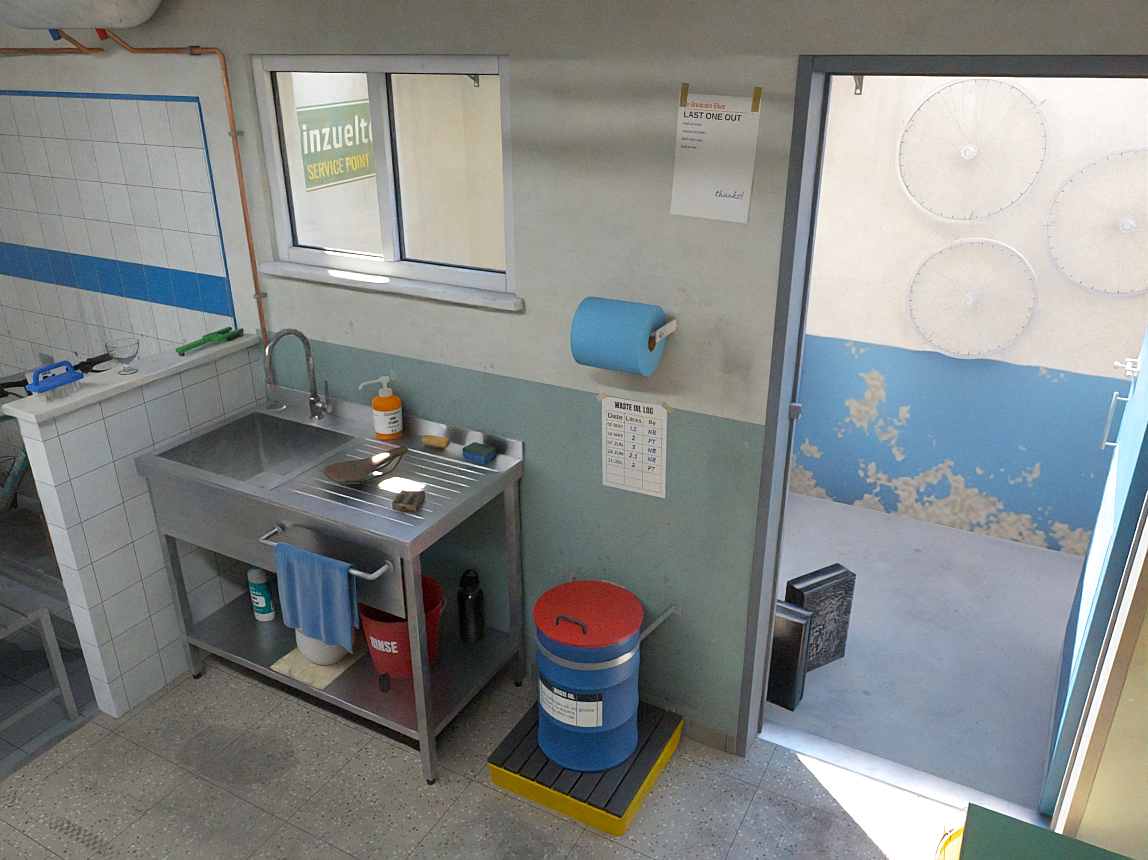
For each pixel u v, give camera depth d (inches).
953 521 165.81
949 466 162.47
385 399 116.05
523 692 124.80
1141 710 86.76
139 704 122.94
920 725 118.43
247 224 119.77
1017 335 146.61
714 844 101.02
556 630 99.87
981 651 132.72
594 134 92.62
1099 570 96.97
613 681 101.11
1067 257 141.41
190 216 126.20
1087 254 139.94
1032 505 157.85
